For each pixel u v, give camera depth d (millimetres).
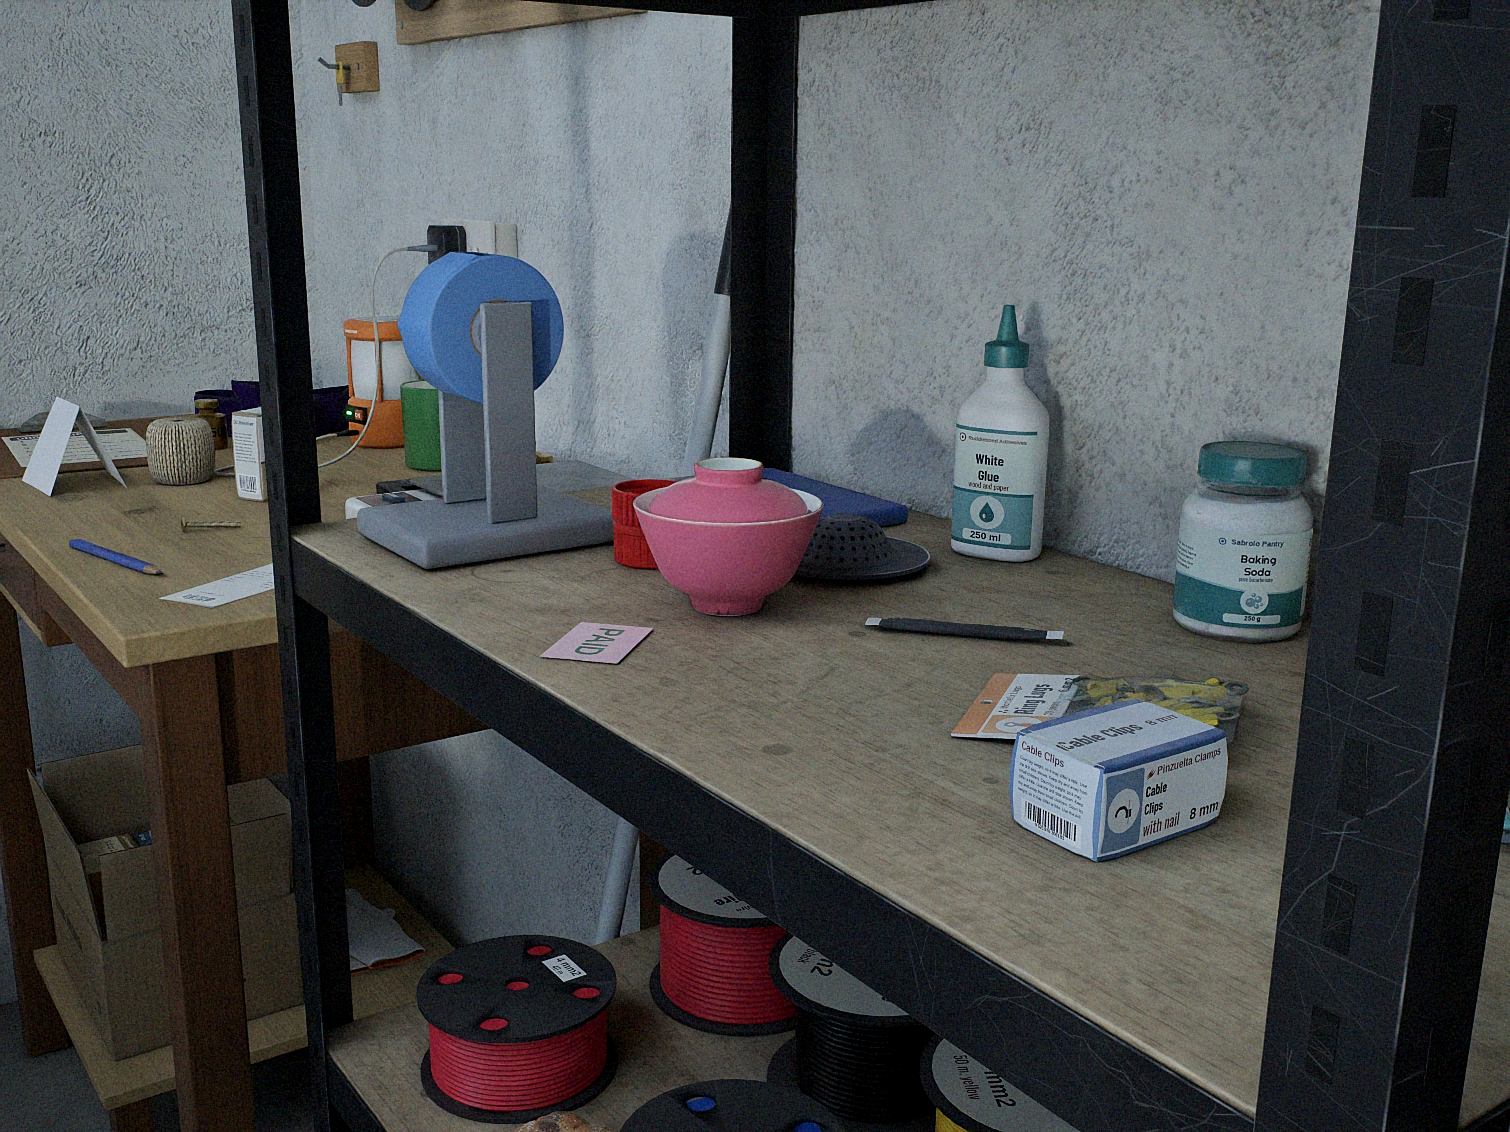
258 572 1263
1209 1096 438
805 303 1263
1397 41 344
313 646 1131
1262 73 878
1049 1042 491
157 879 1202
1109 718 620
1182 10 917
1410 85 343
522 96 1617
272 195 1041
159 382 2117
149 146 2042
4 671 1923
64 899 1903
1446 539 351
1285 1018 409
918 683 778
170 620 1132
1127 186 970
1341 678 379
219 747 1166
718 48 1313
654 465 1501
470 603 909
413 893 2244
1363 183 356
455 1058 1099
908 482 1188
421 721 1278
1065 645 843
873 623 863
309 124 2147
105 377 2075
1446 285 342
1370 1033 387
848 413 1237
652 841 1460
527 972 1160
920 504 1179
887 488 1210
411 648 905
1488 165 331
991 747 694
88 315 2045
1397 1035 381
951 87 1087
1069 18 989
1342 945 390
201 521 1402
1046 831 597
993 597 936
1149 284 966
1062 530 1059
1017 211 1051
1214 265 924
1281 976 408
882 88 1148
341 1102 1159
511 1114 1095
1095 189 992
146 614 1146
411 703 1269
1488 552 354
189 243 2100
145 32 2009
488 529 999
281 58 1025
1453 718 362
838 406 1247
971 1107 950
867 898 562
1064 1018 484
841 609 907
